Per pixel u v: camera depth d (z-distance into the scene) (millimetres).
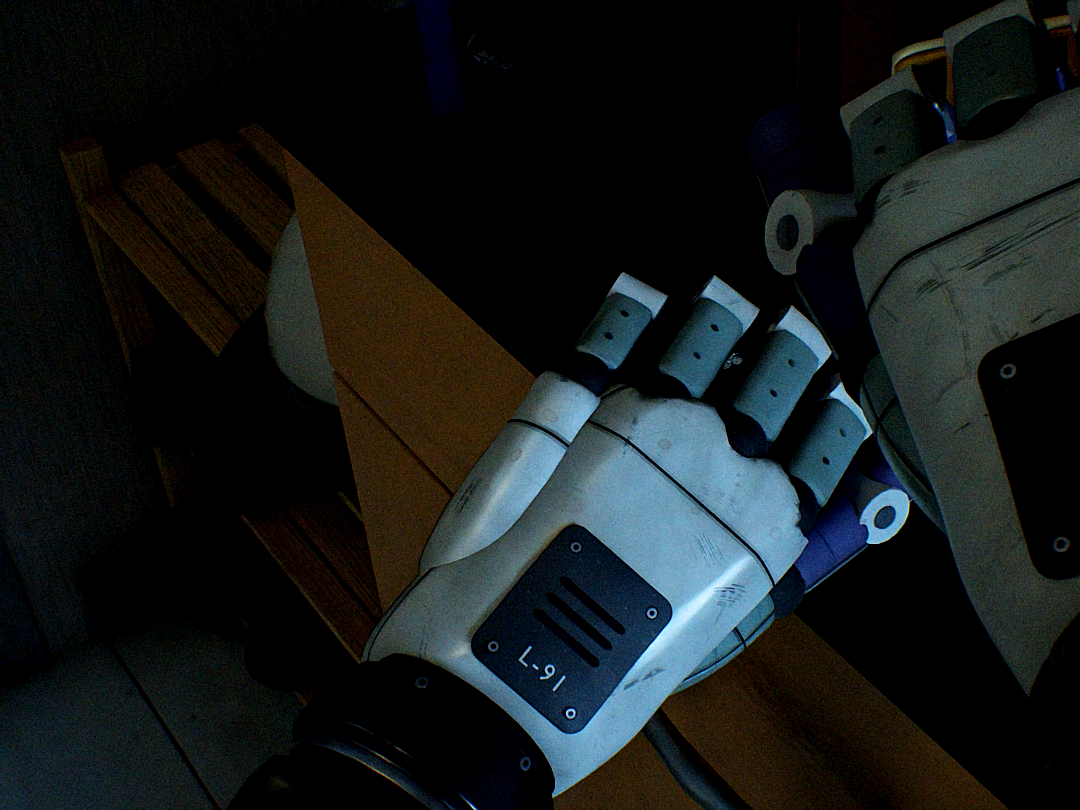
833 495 482
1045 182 294
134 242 1449
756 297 680
